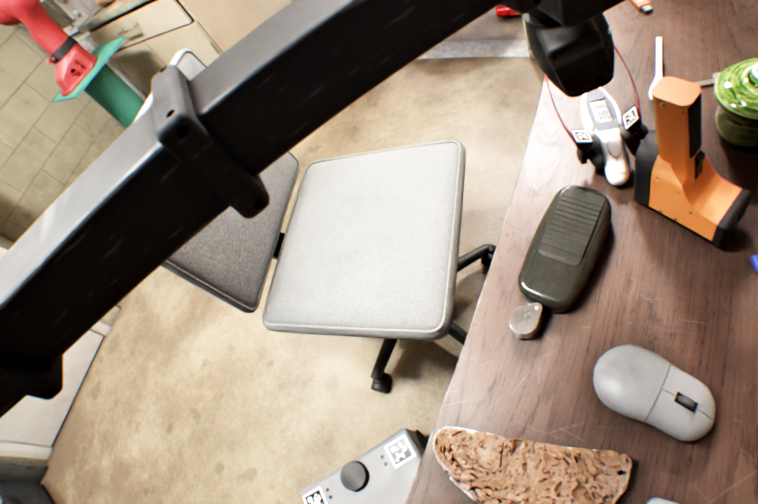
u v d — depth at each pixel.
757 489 0.273
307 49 0.129
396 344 1.280
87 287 0.146
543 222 0.434
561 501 0.316
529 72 1.582
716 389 0.314
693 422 0.291
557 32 0.267
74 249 0.134
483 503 0.344
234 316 1.604
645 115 0.467
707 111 0.433
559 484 0.326
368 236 0.922
